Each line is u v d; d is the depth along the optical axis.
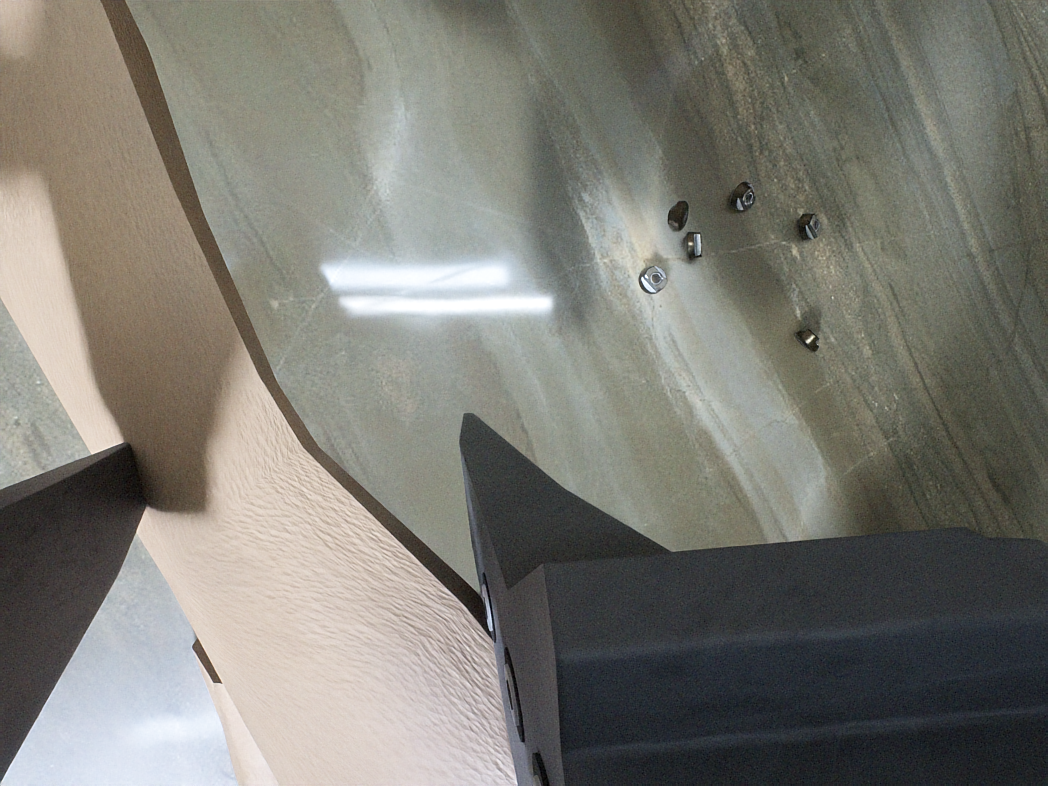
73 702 0.276
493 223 0.304
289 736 0.100
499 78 0.303
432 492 0.302
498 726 0.080
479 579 0.091
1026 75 0.356
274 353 0.287
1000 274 0.356
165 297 0.090
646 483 0.321
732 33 0.324
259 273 0.285
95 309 0.098
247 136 0.283
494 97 0.303
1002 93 0.354
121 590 0.278
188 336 0.089
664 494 0.323
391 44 0.293
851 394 0.341
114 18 0.096
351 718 0.088
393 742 0.085
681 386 0.323
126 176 0.091
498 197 0.304
